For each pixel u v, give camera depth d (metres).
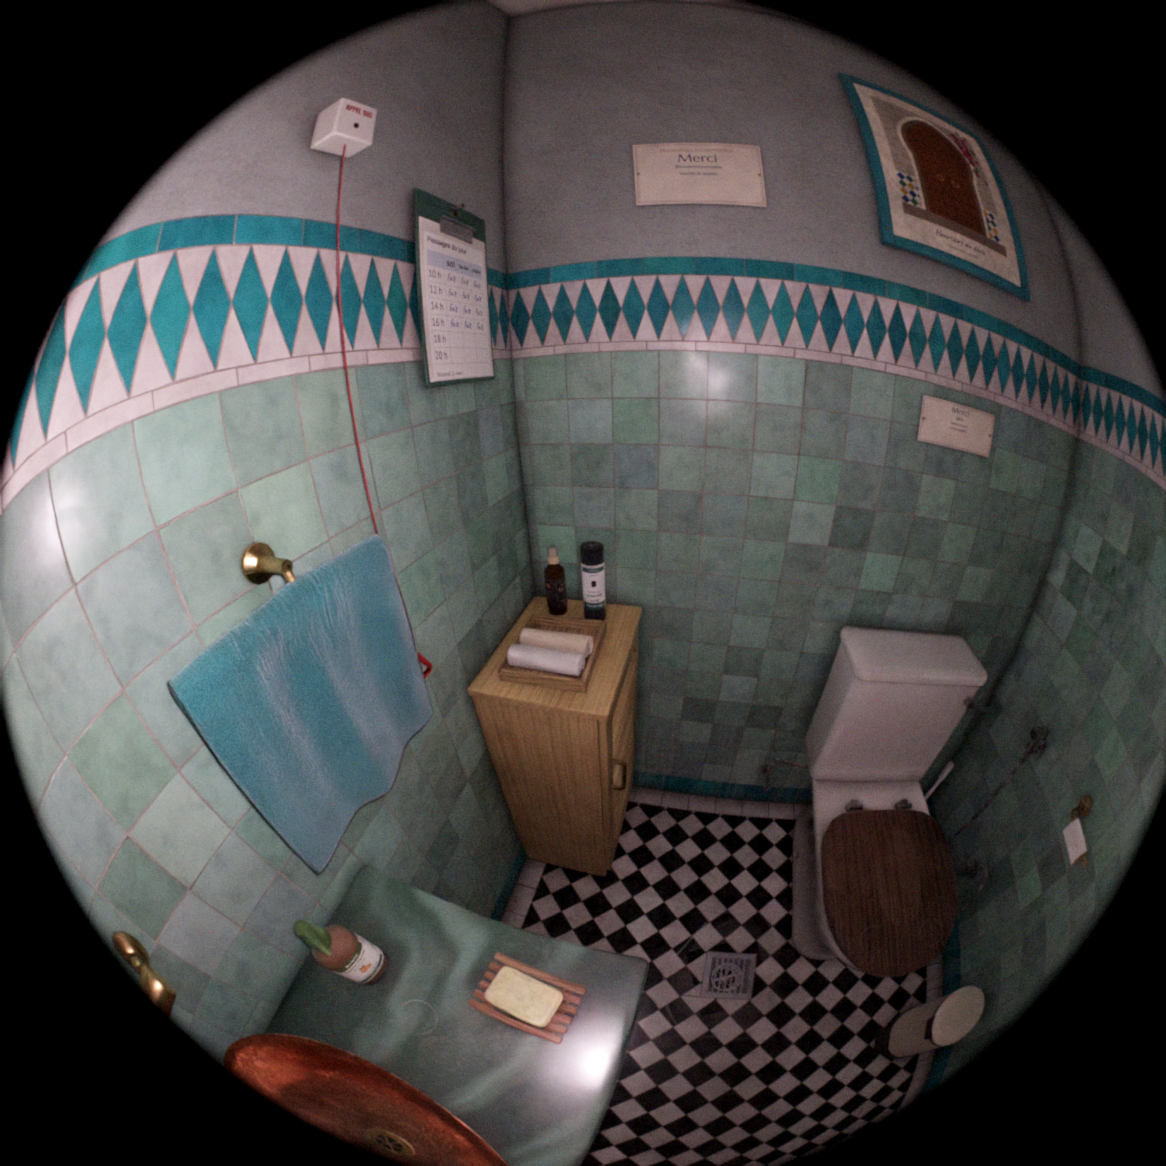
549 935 0.944
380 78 0.188
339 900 0.416
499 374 0.779
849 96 0.269
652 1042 0.631
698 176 0.525
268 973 0.247
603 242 0.649
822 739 0.926
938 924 0.475
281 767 0.293
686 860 1.149
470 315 0.611
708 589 0.973
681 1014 0.700
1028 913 0.353
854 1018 0.548
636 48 0.328
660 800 1.368
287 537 0.371
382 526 0.525
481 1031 0.284
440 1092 0.190
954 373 0.568
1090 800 0.320
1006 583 0.722
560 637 0.840
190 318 0.190
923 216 0.407
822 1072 0.413
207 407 0.244
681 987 0.776
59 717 0.100
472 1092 0.199
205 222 0.144
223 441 0.272
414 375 0.533
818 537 0.837
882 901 0.579
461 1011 0.305
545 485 0.952
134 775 0.176
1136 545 0.292
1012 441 0.574
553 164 0.567
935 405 0.615
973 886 0.648
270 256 0.245
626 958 0.380
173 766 0.224
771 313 0.645
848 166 0.414
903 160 0.339
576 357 0.787
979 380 0.550
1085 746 0.407
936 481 0.691
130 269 0.090
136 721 0.191
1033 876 0.415
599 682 0.793
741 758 1.228
